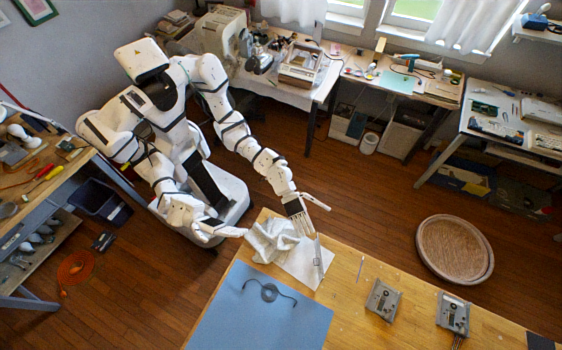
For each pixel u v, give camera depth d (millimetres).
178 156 1159
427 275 1751
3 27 1328
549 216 1895
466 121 1538
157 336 1577
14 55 1407
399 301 987
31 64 1488
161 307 1666
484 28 1477
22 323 1627
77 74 1727
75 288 1738
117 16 1818
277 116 2626
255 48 1703
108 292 1721
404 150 2189
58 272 1793
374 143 2204
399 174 2211
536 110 1521
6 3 1305
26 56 1454
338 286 1020
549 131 1481
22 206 1218
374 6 1741
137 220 2008
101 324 1617
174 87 880
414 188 2124
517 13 1462
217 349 909
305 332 934
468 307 953
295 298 997
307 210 2034
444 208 2026
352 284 1024
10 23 1346
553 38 1288
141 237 1931
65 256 1860
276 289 1014
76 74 1722
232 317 964
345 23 1895
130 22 1918
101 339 1573
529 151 1407
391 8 1791
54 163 1358
